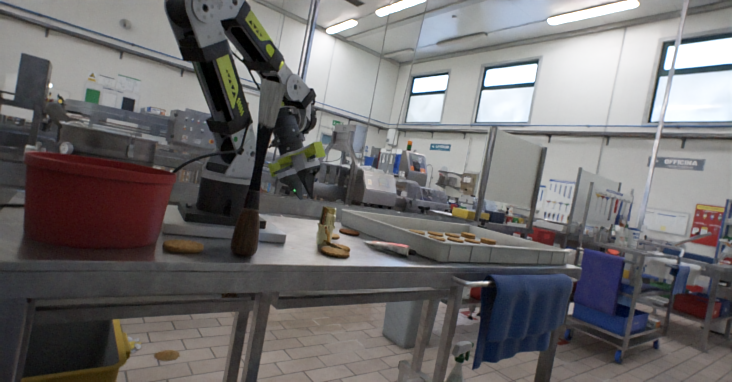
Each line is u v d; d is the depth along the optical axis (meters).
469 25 9.062
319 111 11.343
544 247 1.262
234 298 1.043
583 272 3.177
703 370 3.262
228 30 0.726
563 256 1.181
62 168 0.448
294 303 1.150
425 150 11.466
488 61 10.088
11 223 0.518
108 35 8.117
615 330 3.060
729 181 6.098
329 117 11.571
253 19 0.698
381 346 2.514
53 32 7.601
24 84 2.697
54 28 7.416
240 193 0.729
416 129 11.522
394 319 2.630
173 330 2.192
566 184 8.055
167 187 0.539
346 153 12.089
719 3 6.451
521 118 9.202
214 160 0.756
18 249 0.425
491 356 0.904
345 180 4.556
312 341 2.394
